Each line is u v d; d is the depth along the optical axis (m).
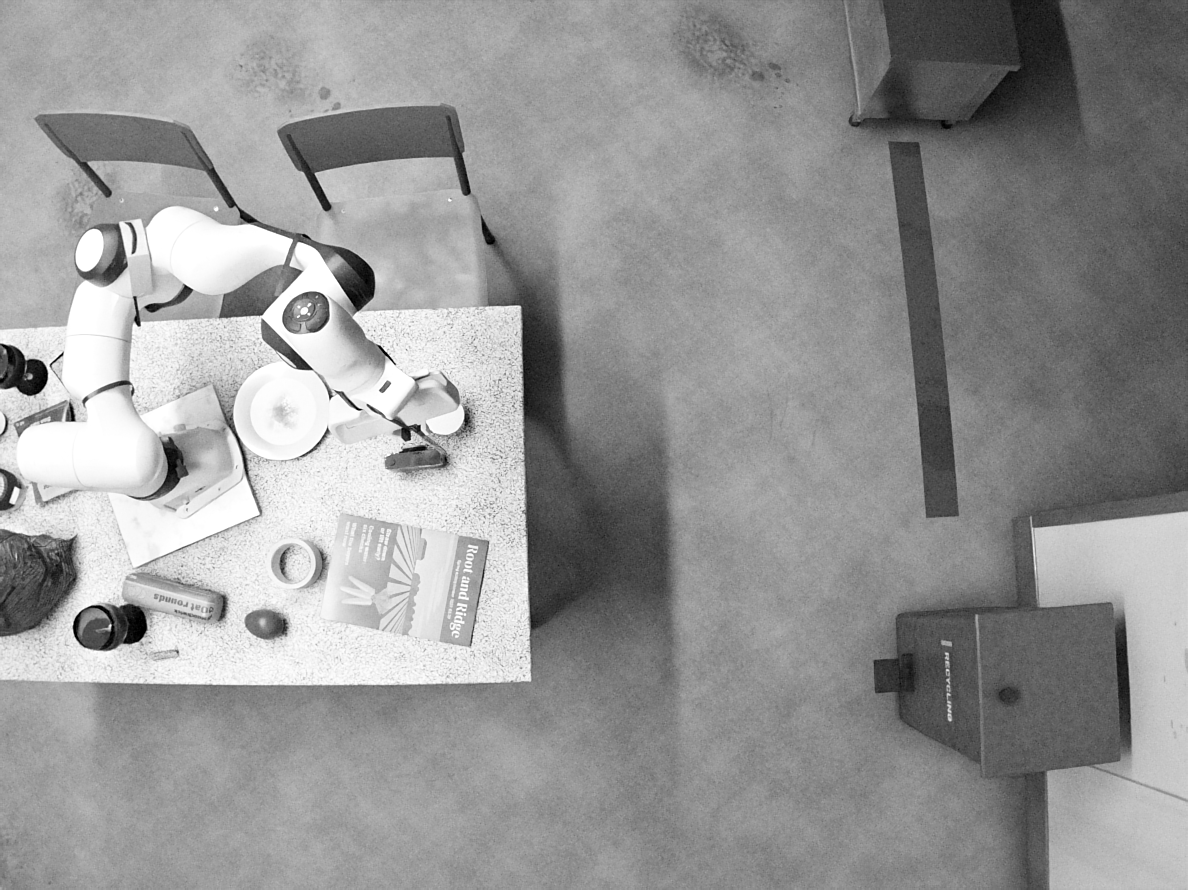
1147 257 2.714
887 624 2.516
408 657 1.743
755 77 2.753
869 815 2.433
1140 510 1.924
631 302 2.629
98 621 1.604
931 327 2.649
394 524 1.776
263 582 1.754
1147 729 1.888
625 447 2.566
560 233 2.654
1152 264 2.711
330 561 1.765
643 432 2.574
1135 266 2.707
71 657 1.715
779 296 2.647
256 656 1.732
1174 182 2.759
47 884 2.316
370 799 2.396
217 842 2.359
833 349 2.629
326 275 1.265
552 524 2.527
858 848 2.418
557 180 2.678
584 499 2.540
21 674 1.705
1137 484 2.601
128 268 1.376
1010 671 1.894
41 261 2.591
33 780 2.360
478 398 1.824
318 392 1.801
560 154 2.691
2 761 2.364
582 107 2.717
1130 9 2.854
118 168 2.643
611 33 2.759
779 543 2.540
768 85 2.750
